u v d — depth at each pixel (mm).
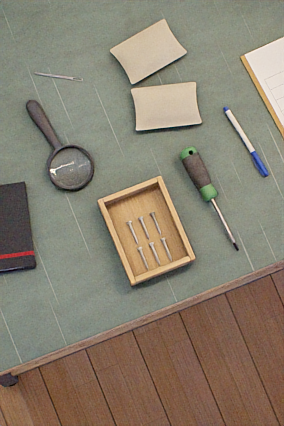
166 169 2001
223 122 2022
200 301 2640
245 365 2818
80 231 1974
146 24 2064
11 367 1918
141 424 2782
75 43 2054
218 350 2826
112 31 2060
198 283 1954
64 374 2809
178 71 2043
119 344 2828
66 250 1966
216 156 2007
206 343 2830
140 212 1977
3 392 2797
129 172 1999
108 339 2658
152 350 2825
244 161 2005
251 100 2032
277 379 2810
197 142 2013
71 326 1935
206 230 1976
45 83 2036
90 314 1940
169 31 2044
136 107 2010
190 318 2845
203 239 1972
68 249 1966
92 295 1948
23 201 1969
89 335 1932
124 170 2000
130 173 1999
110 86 2036
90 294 1948
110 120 2021
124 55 2026
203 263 1962
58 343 1928
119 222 1973
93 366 2815
